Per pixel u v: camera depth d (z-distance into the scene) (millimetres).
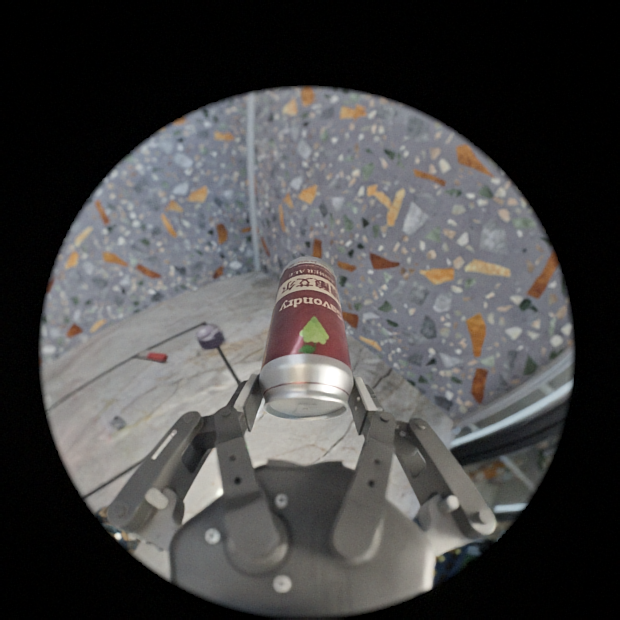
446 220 233
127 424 317
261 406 404
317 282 137
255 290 740
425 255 299
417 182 228
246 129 381
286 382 89
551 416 250
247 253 785
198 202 491
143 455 283
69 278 311
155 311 597
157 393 385
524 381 228
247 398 93
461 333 312
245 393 97
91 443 258
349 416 408
